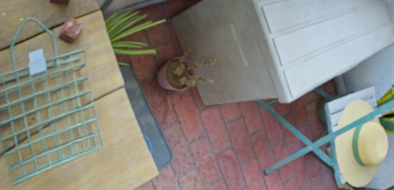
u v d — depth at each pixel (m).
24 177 0.315
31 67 0.295
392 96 1.570
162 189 1.344
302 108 1.853
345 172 1.416
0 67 0.298
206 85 1.329
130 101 1.188
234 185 1.600
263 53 1.011
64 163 0.389
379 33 1.384
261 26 0.951
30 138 0.348
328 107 1.298
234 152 1.578
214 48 1.167
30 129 0.346
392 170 2.069
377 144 1.379
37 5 0.313
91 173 0.419
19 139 0.336
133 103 1.198
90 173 0.418
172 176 1.368
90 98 0.401
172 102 1.320
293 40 1.028
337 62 1.195
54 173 0.380
